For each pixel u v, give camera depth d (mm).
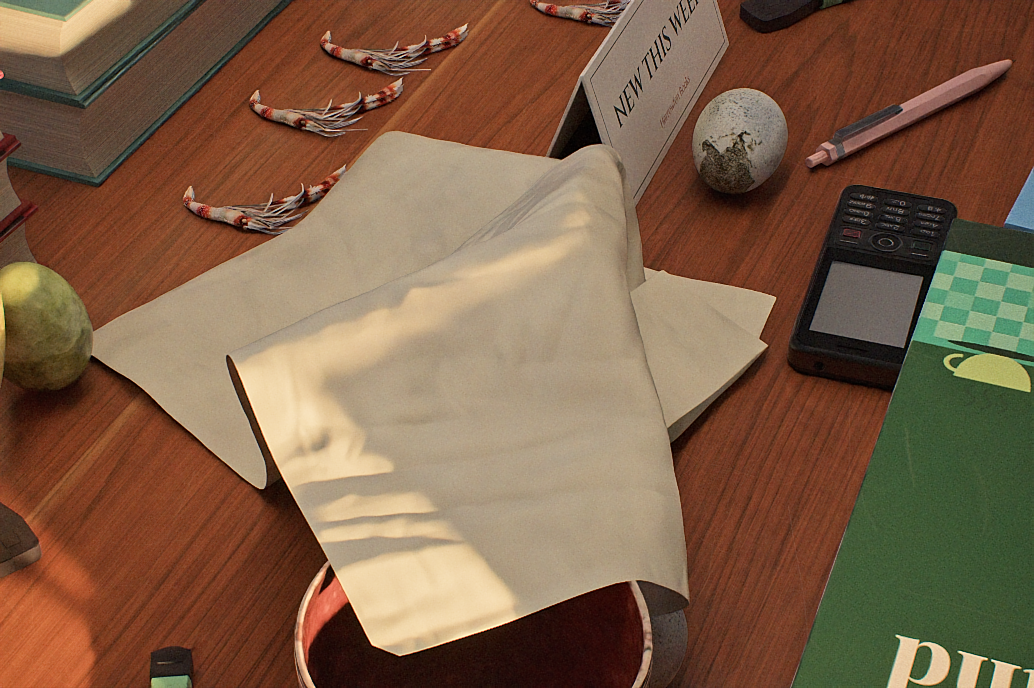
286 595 667
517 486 584
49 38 825
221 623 657
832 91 926
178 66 919
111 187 864
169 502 704
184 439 731
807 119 906
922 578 500
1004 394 558
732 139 833
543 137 895
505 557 559
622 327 631
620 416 607
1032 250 613
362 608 544
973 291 596
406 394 611
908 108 895
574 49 958
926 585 498
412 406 609
